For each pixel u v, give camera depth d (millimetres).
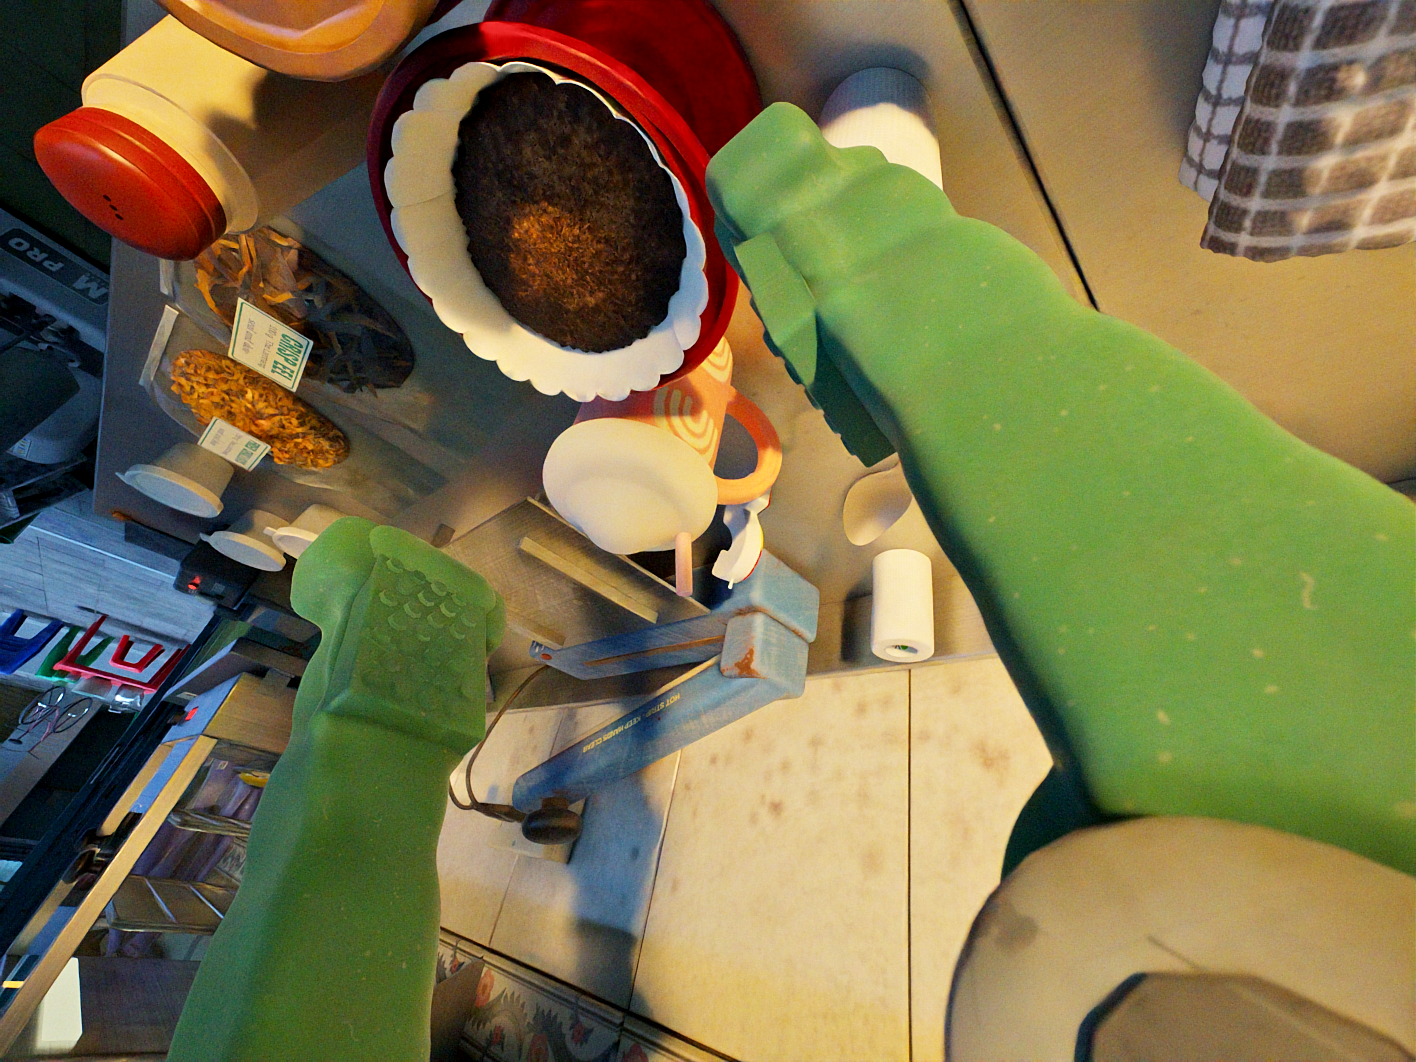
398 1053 56
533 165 174
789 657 445
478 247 206
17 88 1190
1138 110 199
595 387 238
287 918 57
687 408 261
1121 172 214
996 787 373
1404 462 297
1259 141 154
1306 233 163
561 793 531
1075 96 198
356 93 222
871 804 425
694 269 186
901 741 434
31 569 4157
